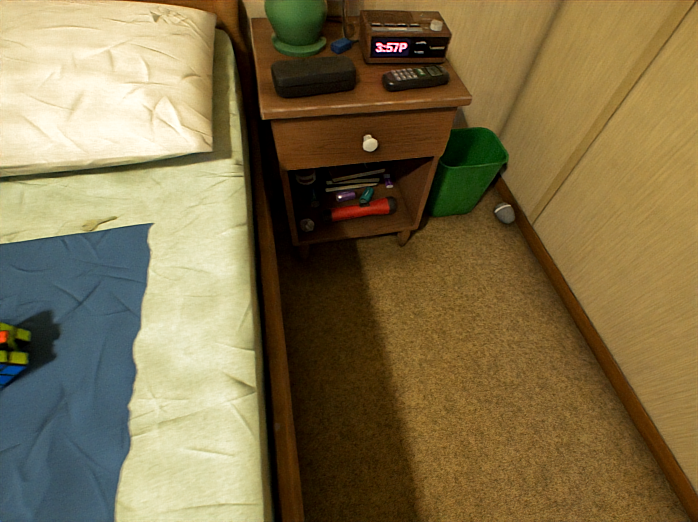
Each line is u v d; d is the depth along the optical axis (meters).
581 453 0.945
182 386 0.408
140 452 0.376
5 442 0.374
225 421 0.381
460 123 1.322
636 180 0.891
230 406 0.390
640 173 0.878
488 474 0.901
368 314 1.125
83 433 0.383
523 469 0.913
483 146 1.302
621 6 0.862
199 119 0.569
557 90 1.097
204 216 0.543
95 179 0.592
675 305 0.843
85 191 0.576
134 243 0.524
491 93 1.242
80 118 0.505
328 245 1.265
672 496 0.905
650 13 0.800
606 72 0.927
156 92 0.550
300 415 0.944
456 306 1.166
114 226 0.543
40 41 0.558
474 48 1.090
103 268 0.497
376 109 0.722
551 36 1.088
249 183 0.866
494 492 0.880
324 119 0.736
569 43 1.027
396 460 0.903
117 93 0.530
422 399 0.992
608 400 1.031
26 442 0.375
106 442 0.381
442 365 1.051
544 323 1.156
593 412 1.008
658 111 0.815
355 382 1.004
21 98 0.498
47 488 0.354
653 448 0.950
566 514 0.866
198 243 0.517
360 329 1.095
